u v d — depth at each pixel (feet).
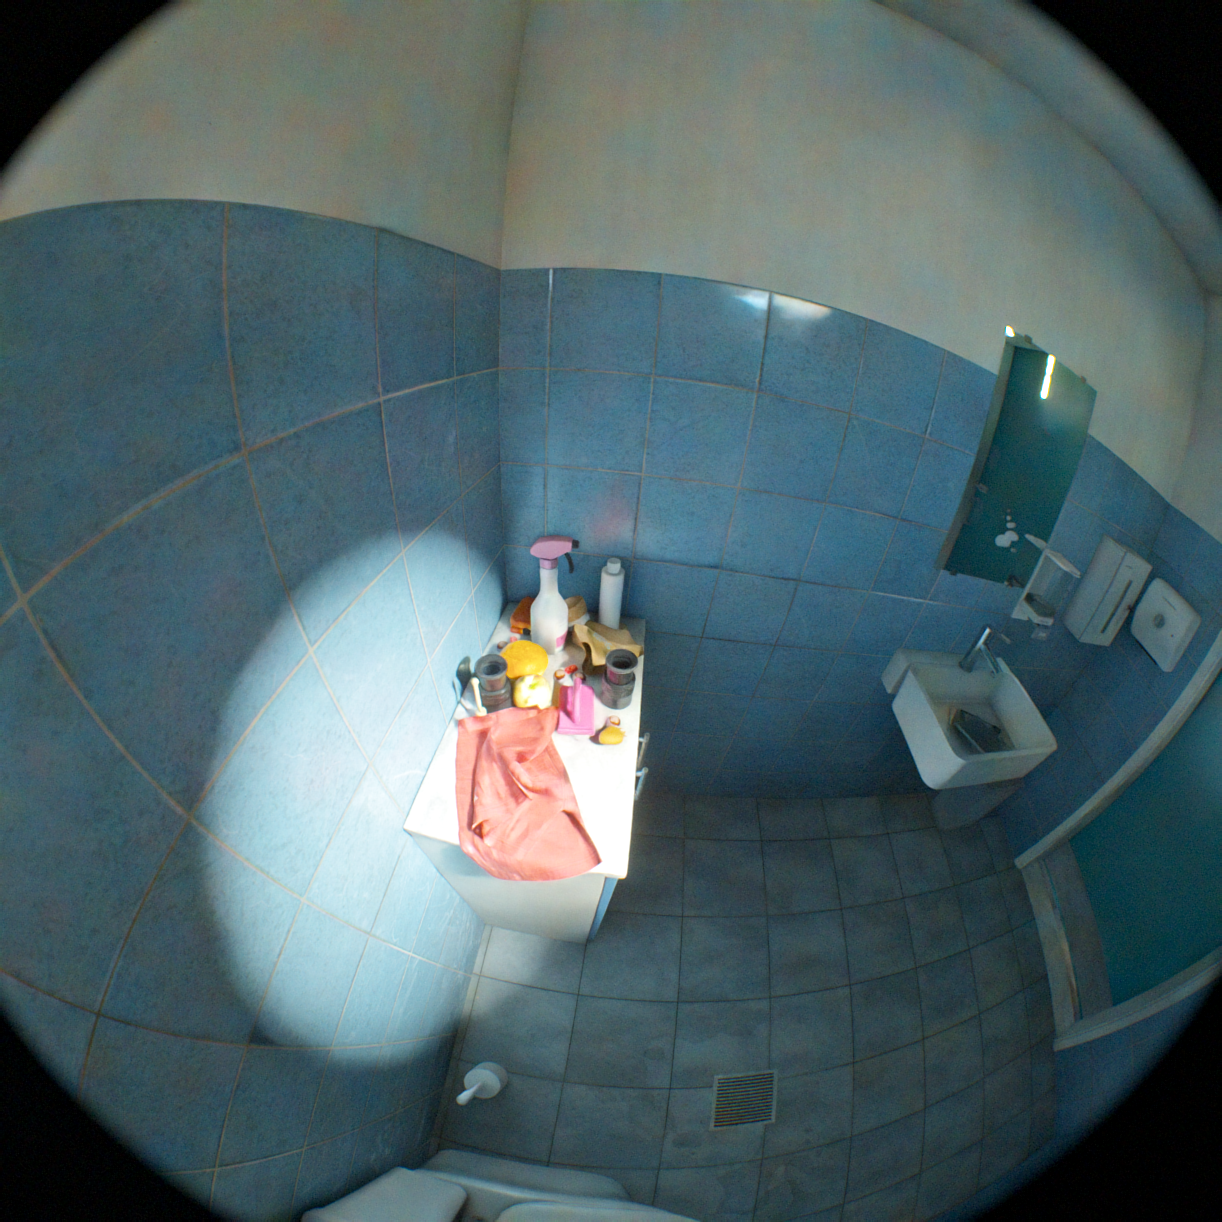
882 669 3.344
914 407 2.088
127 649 0.466
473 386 2.062
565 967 3.002
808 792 4.623
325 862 1.117
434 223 1.214
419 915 1.868
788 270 1.797
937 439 2.162
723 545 2.887
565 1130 1.483
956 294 1.568
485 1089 1.609
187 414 0.545
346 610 1.301
